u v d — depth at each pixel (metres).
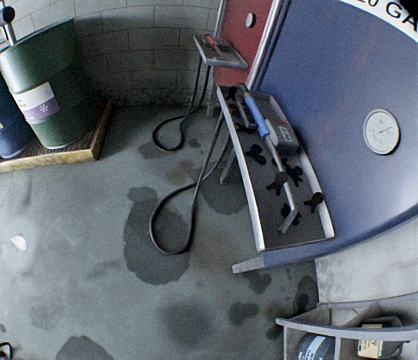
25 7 0.378
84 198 1.156
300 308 0.929
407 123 0.102
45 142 1.091
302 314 0.819
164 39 1.018
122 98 1.517
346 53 0.175
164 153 1.366
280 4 0.253
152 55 1.145
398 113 0.115
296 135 0.428
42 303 0.814
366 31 0.094
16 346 0.608
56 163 1.238
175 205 1.189
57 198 1.136
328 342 0.522
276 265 0.551
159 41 1.031
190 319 0.894
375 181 0.196
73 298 0.870
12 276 0.840
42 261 0.934
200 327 0.875
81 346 0.740
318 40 0.232
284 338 0.763
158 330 0.851
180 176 1.287
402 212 0.136
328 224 0.321
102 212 1.126
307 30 0.248
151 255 1.040
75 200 1.143
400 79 0.082
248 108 0.458
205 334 0.857
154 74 1.320
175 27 0.925
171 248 1.068
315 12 0.185
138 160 1.321
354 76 0.184
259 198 0.353
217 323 0.890
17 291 0.804
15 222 1.013
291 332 0.760
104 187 1.204
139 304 0.909
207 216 1.174
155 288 0.959
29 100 0.718
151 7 0.749
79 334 0.774
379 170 0.184
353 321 0.415
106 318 0.848
